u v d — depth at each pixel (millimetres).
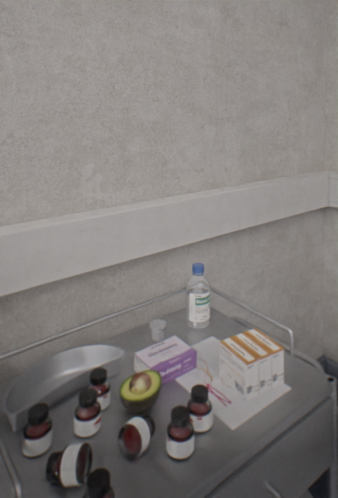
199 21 1319
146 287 1211
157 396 801
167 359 899
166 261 1255
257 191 1415
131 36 1164
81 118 1074
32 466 694
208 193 1298
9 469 621
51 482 667
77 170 1070
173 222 1191
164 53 1236
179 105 1275
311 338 1733
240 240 1456
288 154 1617
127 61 1157
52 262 970
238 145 1441
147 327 1091
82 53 1073
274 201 1472
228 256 1420
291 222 1637
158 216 1157
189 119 1301
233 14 1414
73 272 1003
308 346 1720
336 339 1739
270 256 1560
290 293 1640
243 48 1448
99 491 589
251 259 1494
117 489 653
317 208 1639
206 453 714
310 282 1723
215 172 1375
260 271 1526
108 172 1126
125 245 1092
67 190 1054
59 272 981
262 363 851
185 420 708
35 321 1011
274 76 1555
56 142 1034
